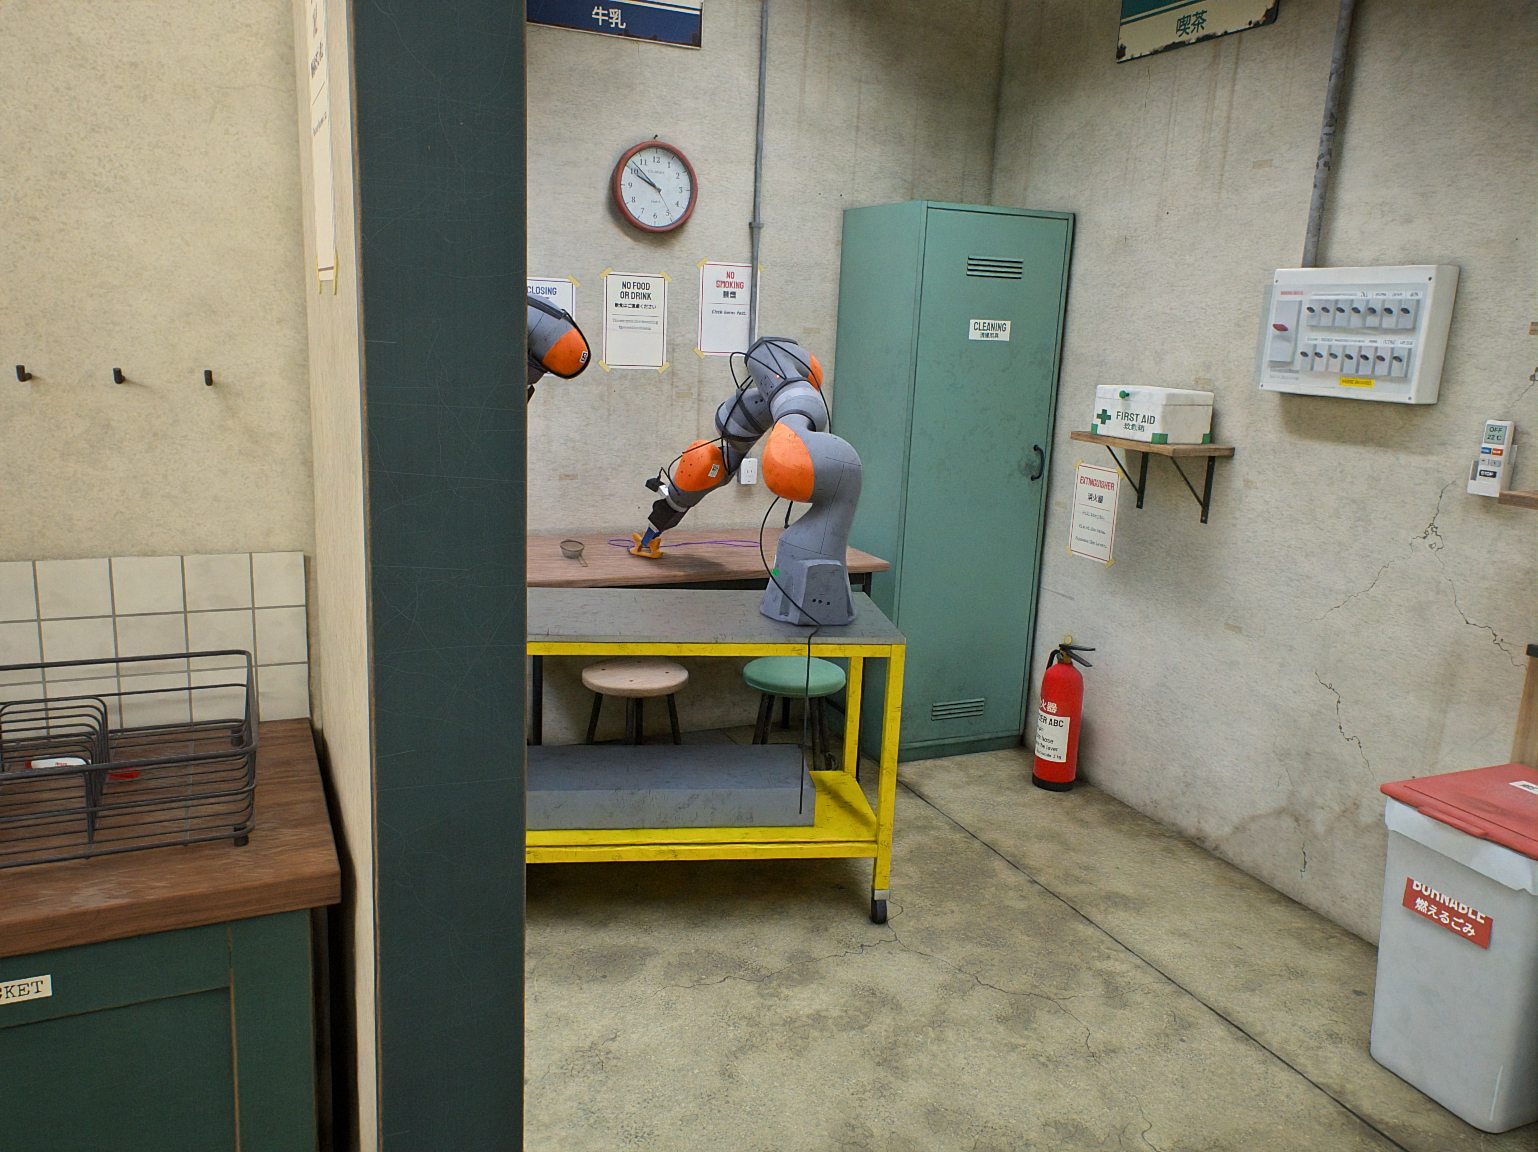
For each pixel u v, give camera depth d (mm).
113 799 1275
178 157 1359
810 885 3067
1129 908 3028
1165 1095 2302
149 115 1340
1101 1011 2569
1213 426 3295
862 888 3064
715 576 3363
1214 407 3288
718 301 3860
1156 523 3512
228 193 1386
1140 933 2907
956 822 3494
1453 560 2677
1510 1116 2248
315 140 1167
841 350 4028
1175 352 3413
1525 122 2498
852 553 3705
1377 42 2797
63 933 1051
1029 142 3978
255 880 1112
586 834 2800
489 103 827
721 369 3915
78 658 1418
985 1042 2438
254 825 1172
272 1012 1156
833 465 2779
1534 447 2505
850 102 3904
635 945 2743
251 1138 1174
